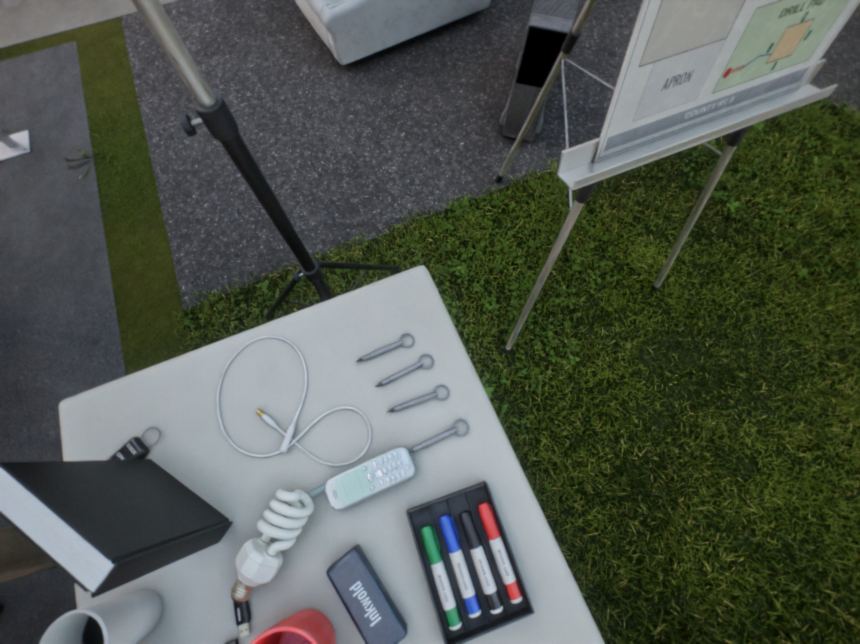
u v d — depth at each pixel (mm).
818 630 1091
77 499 384
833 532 1175
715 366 1355
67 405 598
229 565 522
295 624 428
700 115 732
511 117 1605
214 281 1487
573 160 704
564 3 1288
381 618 475
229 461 568
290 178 1653
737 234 1539
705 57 626
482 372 1355
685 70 632
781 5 603
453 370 612
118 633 423
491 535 512
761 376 1342
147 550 380
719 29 594
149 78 1868
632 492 1218
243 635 489
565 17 1267
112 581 341
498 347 1386
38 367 1378
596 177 691
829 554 1155
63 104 1817
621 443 1269
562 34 1259
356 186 1636
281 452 571
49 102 1822
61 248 1547
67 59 1922
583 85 1827
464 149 1700
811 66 743
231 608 505
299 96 1818
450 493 545
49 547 342
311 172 1663
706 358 1365
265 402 597
